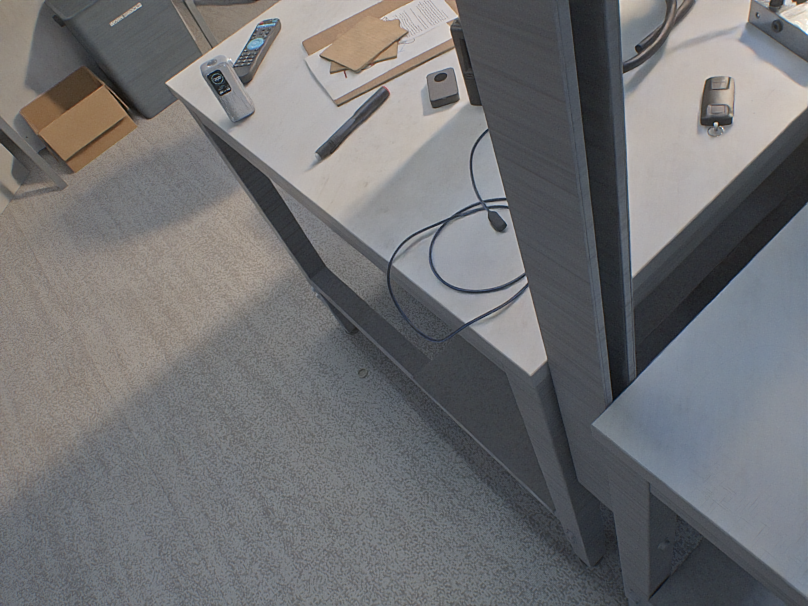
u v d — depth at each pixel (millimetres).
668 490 515
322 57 1018
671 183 683
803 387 523
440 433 1509
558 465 802
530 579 1270
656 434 537
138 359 1937
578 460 775
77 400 1914
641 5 873
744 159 673
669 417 542
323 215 842
